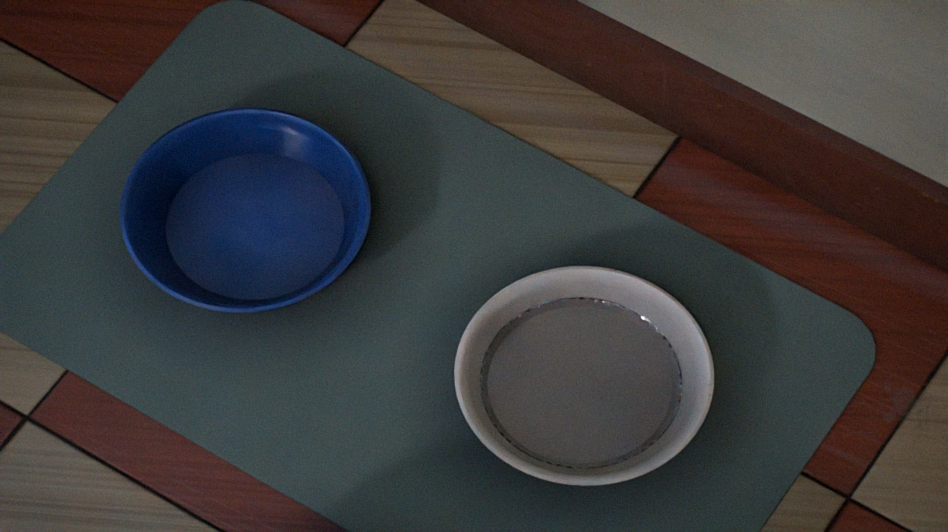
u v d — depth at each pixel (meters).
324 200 0.892
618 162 0.910
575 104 0.921
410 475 0.852
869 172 0.819
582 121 0.917
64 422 0.864
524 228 0.894
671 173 0.907
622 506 0.846
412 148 0.909
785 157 0.858
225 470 0.856
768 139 0.848
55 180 0.904
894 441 0.860
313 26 0.936
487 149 0.909
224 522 0.848
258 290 0.876
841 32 0.717
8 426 0.864
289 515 0.849
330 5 0.940
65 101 0.922
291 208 0.891
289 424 0.860
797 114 0.822
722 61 0.815
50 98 0.923
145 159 0.859
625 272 0.840
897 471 0.855
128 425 0.864
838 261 0.891
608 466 0.833
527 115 0.919
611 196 0.900
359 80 0.922
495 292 0.883
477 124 0.914
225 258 0.882
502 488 0.850
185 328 0.877
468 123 0.914
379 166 0.906
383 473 0.852
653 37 0.834
